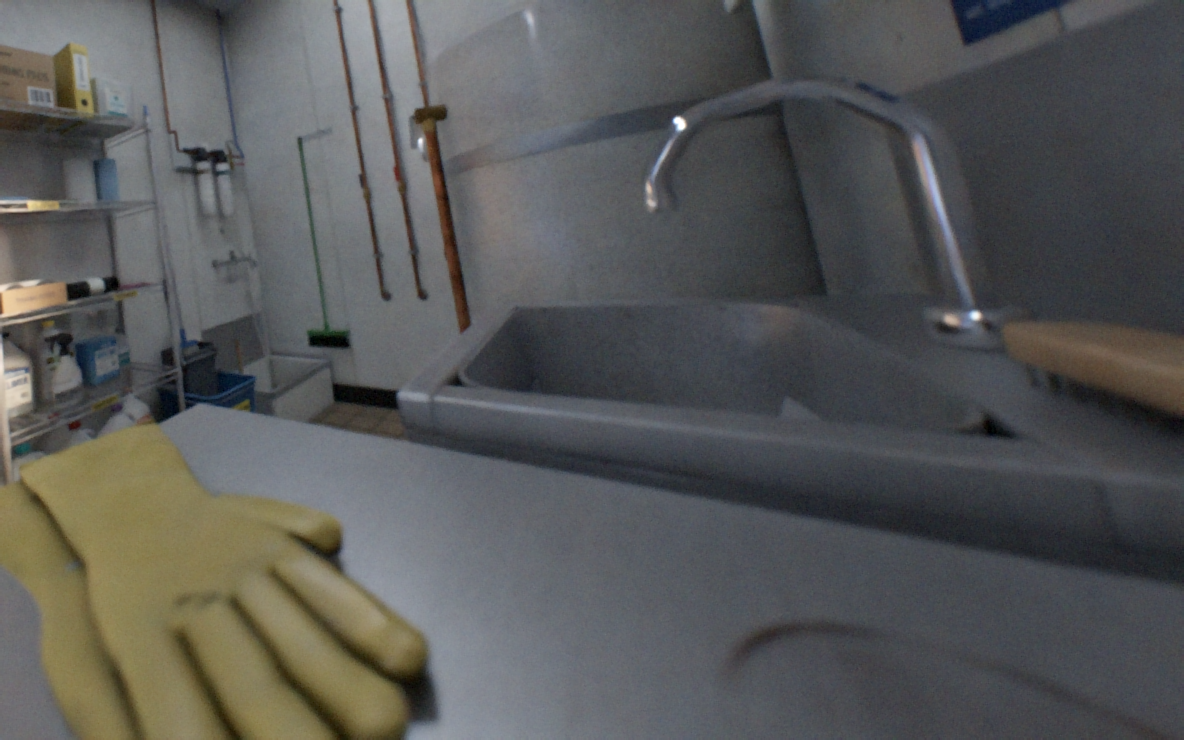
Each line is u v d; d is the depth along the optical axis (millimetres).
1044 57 266
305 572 191
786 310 441
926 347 301
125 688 159
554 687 145
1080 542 173
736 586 172
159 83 2638
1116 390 192
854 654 142
